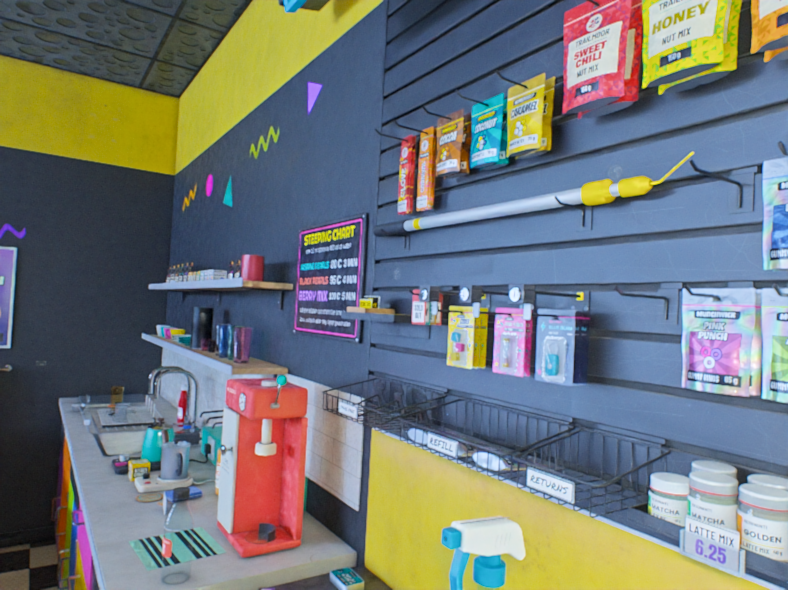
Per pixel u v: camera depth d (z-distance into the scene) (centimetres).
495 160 106.8
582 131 95.7
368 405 150.3
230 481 157.3
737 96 74.5
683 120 80.6
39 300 353.9
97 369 372.2
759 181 71.6
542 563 100.1
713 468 69.6
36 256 352.9
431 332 128.5
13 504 347.2
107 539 154.1
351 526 158.2
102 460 228.0
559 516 97.5
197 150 344.0
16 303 347.3
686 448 79.1
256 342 233.7
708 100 77.8
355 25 174.2
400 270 141.0
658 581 81.8
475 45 121.9
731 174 76.1
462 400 116.9
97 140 371.3
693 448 78.3
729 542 60.0
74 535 228.8
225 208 284.5
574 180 96.5
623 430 86.5
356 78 171.5
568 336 88.2
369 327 151.9
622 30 82.0
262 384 154.8
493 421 109.8
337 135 180.4
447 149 117.7
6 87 343.7
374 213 157.5
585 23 87.5
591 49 85.0
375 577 144.4
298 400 154.3
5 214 343.8
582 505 91.3
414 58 141.2
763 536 59.0
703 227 77.4
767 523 58.9
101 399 351.7
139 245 385.9
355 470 156.5
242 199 261.4
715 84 77.1
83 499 184.4
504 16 113.9
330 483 168.7
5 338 343.1
